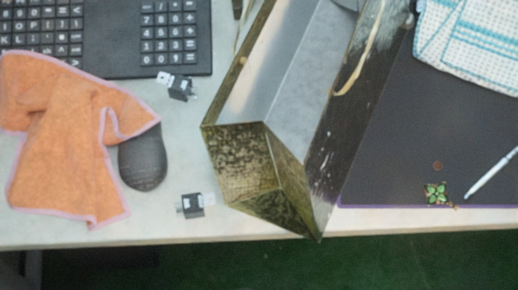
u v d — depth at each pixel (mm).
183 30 1165
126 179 1079
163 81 1121
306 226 1057
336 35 1164
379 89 1111
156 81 1121
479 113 1119
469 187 1084
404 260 1817
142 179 1074
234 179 998
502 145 1103
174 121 1133
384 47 1053
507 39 1148
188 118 1133
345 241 1836
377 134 1114
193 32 1159
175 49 1153
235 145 904
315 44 1161
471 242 1826
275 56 1051
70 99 1108
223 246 1841
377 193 1085
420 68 1146
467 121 1116
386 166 1098
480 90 1131
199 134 1125
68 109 1101
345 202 1082
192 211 1060
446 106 1125
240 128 864
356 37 896
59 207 1092
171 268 1828
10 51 1141
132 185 1079
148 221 1085
